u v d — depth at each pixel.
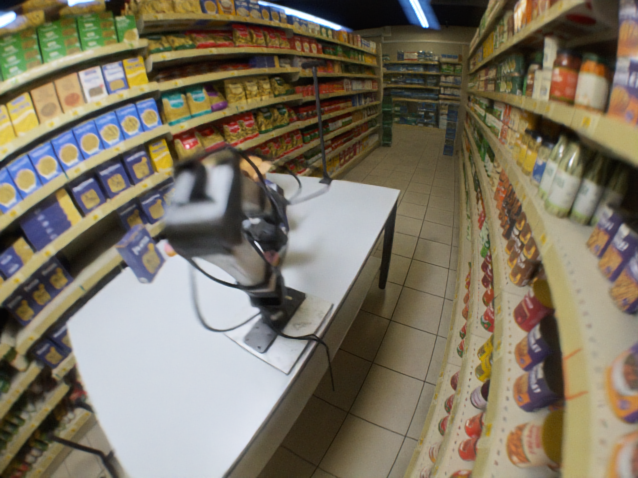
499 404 0.324
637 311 0.145
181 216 0.240
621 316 0.158
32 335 0.508
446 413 0.720
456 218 2.025
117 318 0.593
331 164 2.747
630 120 0.112
